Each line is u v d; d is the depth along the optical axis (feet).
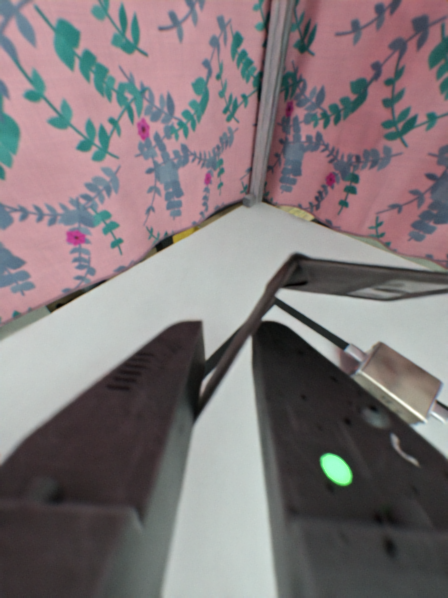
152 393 0.195
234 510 0.471
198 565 0.421
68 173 0.638
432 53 0.690
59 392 0.626
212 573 0.415
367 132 0.909
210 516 0.465
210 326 0.778
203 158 1.011
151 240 1.046
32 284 0.761
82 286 0.888
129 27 0.607
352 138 0.962
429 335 0.763
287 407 0.176
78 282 0.868
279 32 0.844
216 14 0.736
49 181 0.626
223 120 1.005
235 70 0.922
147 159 0.840
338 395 0.186
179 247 1.078
